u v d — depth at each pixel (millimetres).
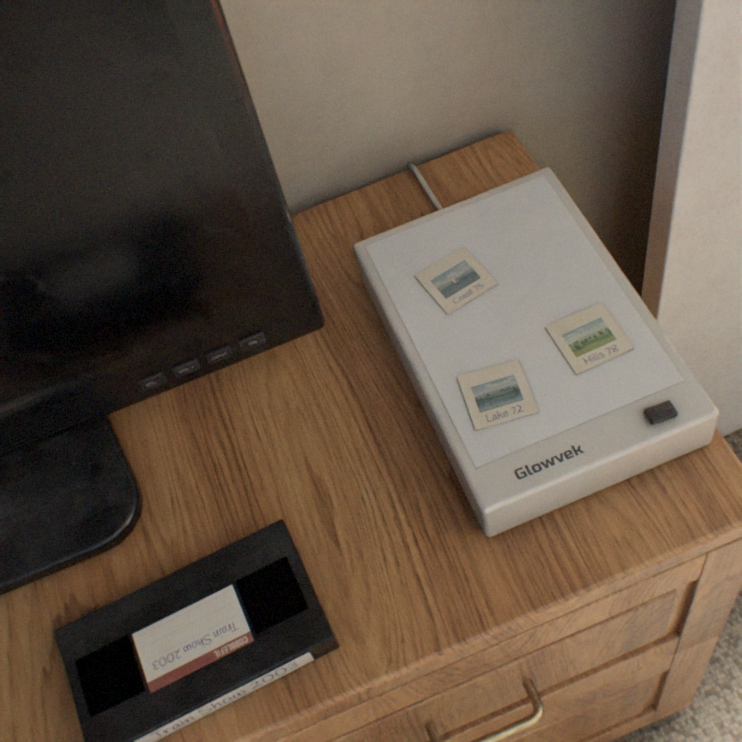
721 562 778
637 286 1321
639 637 869
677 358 750
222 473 817
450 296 811
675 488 749
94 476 810
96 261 663
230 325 763
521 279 812
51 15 520
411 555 753
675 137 882
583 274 805
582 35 944
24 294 662
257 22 806
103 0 524
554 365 763
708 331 1163
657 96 1048
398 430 813
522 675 828
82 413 778
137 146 603
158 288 703
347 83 887
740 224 1012
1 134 563
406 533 763
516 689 854
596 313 781
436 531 760
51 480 815
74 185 609
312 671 716
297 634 707
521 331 784
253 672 697
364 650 719
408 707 787
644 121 1071
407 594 736
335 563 759
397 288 826
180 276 702
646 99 1045
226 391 860
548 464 719
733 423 1406
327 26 834
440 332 795
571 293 797
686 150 883
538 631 745
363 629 727
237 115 613
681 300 1082
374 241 859
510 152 962
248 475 812
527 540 745
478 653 735
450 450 747
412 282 827
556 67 964
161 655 713
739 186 959
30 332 691
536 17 907
